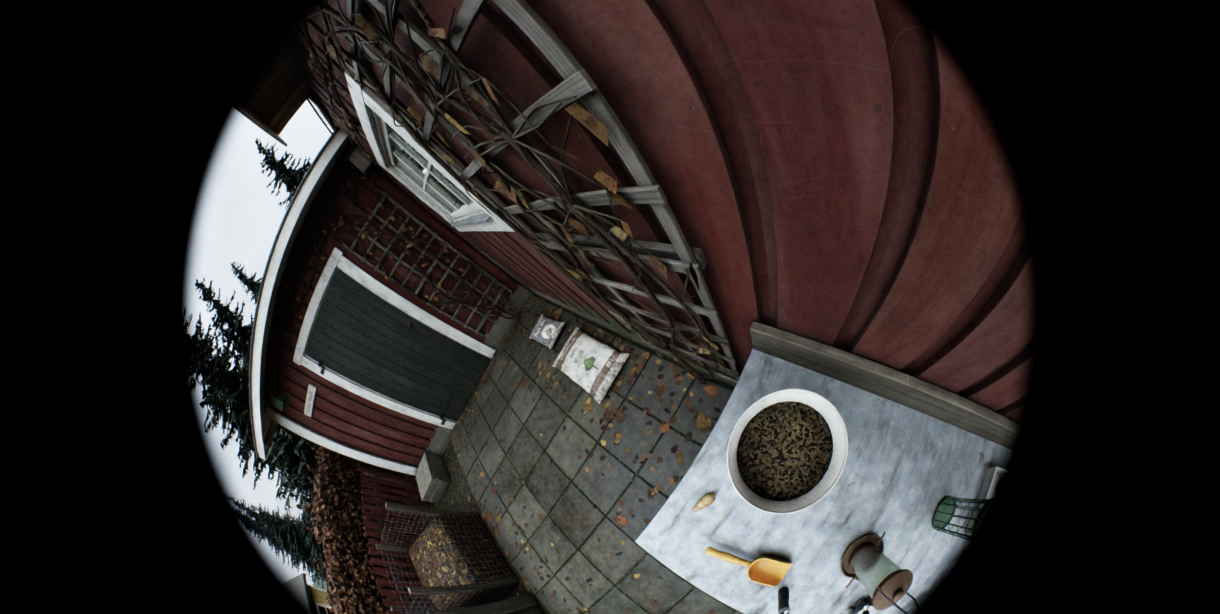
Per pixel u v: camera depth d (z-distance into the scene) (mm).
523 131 285
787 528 310
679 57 141
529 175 471
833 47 58
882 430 287
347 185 1199
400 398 2011
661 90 183
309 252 1091
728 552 345
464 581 911
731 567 318
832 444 294
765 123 156
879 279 206
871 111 77
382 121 536
